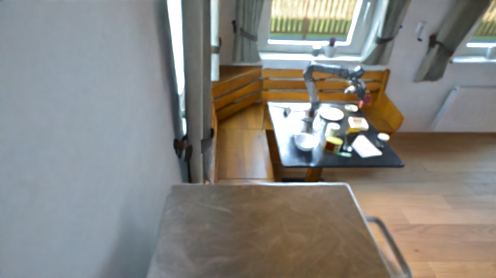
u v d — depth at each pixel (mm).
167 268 378
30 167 242
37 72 250
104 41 384
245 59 2456
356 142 1812
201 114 888
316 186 516
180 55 1876
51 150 270
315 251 406
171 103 843
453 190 2490
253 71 2463
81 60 324
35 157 248
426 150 2978
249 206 473
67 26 297
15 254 227
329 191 507
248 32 2309
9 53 220
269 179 1893
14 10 225
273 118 2037
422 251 1976
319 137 1852
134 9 506
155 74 655
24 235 236
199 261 388
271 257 396
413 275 1829
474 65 2639
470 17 2265
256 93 2629
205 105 948
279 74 2583
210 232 428
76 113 314
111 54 407
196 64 760
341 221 452
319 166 1618
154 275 370
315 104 1956
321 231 435
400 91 2796
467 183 2572
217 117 2336
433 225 2166
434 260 1923
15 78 225
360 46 2616
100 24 372
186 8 656
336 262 392
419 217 2226
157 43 672
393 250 426
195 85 797
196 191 498
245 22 2236
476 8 2218
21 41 232
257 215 457
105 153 389
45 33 262
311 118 2033
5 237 217
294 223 446
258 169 1974
